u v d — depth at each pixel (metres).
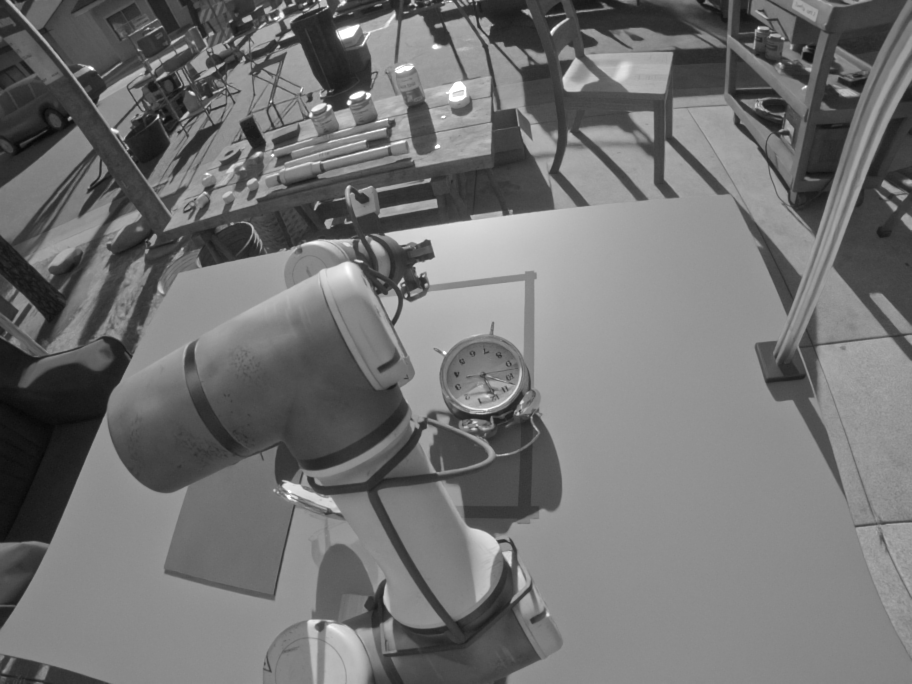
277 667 0.291
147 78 4.932
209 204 1.332
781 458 0.491
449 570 0.280
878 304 1.355
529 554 0.511
